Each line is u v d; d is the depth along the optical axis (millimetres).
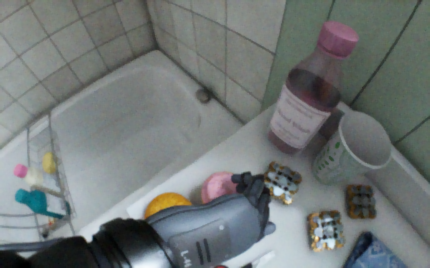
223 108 655
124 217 464
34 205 371
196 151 568
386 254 160
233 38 405
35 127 674
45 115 702
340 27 132
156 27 765
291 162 281
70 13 532
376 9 143
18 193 343
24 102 609
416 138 170
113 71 830
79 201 875
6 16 371
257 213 126
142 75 846
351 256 188
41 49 540
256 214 125
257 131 317
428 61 121
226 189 212
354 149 230
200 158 295
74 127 815
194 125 825
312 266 194
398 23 130
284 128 247
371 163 190
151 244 80
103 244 72
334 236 207
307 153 287
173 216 105
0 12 347
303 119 209
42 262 55
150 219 104
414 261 161
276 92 389
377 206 223
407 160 185
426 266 149
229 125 614
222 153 298
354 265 173
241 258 211
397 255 174
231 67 484
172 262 81
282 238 220
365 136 207
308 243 212
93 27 633
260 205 145
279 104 234
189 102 741
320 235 203
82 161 968
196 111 711
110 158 1019
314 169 261
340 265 187
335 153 197
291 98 204
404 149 193
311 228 214
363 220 216
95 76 793
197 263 99
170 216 104
